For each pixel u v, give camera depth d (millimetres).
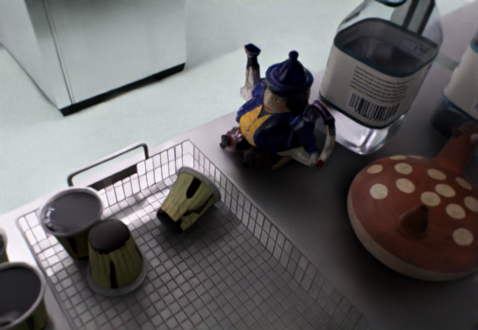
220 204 689
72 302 555
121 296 562
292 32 1518
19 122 1067
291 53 652
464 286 626
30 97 1138
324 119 645
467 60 763
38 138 1034
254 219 621
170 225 619
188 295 575
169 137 1080
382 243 576
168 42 1182
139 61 1152
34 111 1101
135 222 649
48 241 614
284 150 715
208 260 611
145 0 1051
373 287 610
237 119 741
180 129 1105
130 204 672
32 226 580
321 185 739
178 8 1135
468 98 782
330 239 661
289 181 739
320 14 1635
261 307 573
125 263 537
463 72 775
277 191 720
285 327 555
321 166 703
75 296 560
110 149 1031
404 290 611
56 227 533
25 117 1082
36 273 495
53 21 927
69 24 955
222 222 664
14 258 591
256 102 728
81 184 692
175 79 1257
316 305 582
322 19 1608
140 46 1125
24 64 1137
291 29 1533
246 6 1626
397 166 634
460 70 782
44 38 936
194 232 643
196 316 556
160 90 1213
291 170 758
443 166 644
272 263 621
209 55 1365
